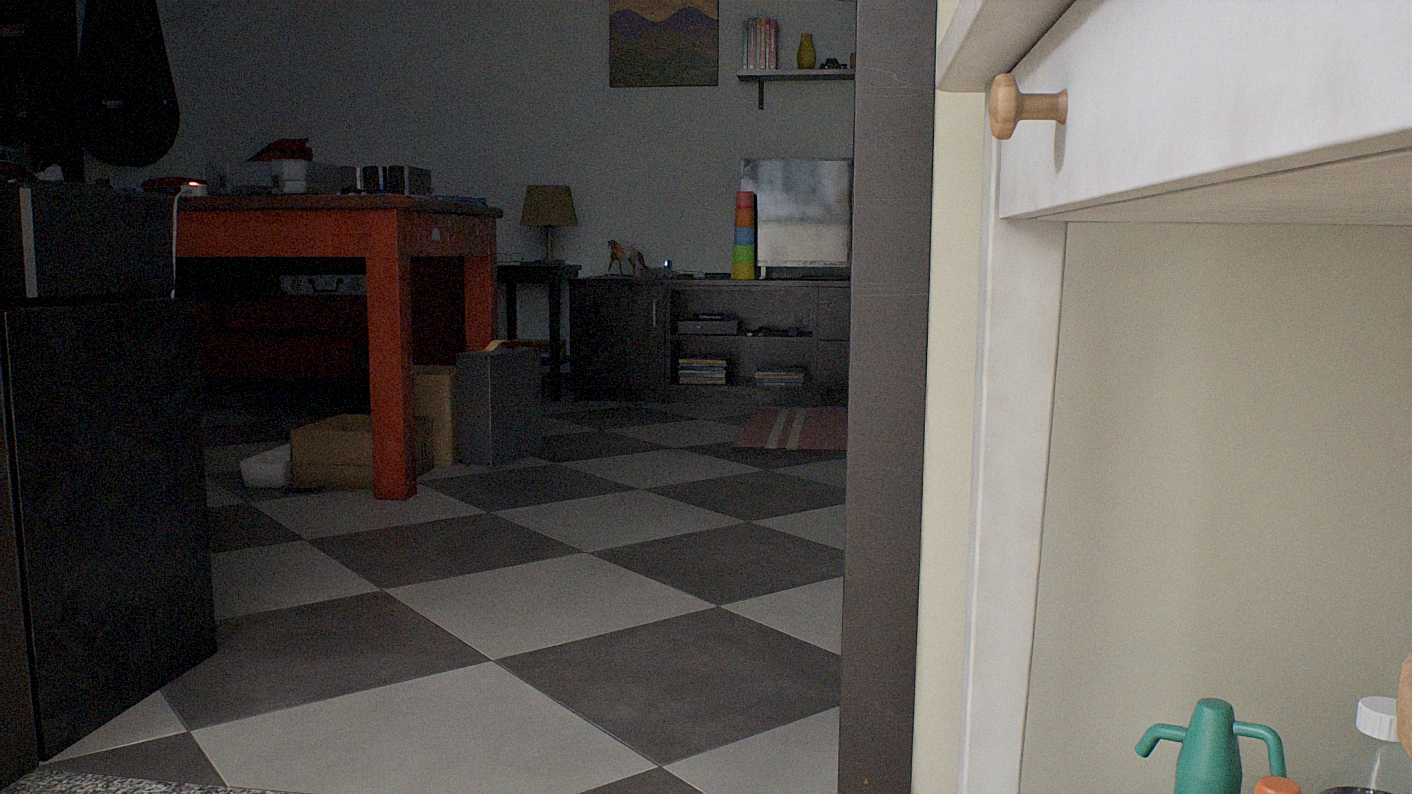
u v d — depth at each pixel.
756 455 3.335
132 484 1.453
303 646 1.698
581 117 4.721
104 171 5.038
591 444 3.510
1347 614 0.914
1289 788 0.603
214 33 4.878
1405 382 0.882
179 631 1.565
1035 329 0.782
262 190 2.659
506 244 4.840
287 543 2.298
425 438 3.033
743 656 1.674
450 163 4.822
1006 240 0.774
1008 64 0.717
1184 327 0.899
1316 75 0.245
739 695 1.525
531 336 4.884
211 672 1.586
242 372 4.146
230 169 2.611
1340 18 0.233
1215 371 0.901
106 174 5.038
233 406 4.328
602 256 4.793
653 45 4.605
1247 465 0.908
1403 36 0.205
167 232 1.562
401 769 1.296
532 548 2.277
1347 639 0.917
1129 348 0.907
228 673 1.584
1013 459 0.799
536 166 4.775
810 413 4.182
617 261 4.788
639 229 4.756
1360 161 0.266
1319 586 0.914
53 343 1.296
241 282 4.334
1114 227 0.896
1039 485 0.799
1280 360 0.893
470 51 4.743
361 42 4.798
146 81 4.789
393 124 4.831
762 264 4.461
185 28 4.892
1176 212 0.591
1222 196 0.427
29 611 1.266
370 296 2.636
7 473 1.225
